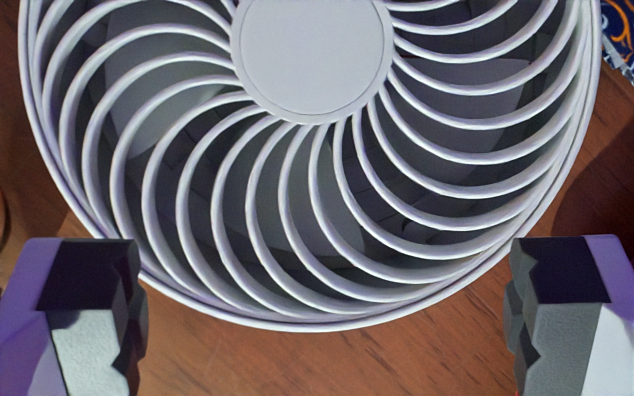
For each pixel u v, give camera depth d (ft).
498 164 0.728
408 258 0.707
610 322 0.360
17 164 0.690
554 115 0.626
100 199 0.560
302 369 0.786
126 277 0.351
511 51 0.710
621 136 0.804
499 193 0.610
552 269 0.377
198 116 0.672
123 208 0.564
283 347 0.777
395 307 0.611
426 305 0.613
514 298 0.411
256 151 0.646
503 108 0.653
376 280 0.679
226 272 0.655
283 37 0.554
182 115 0.553
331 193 0.630
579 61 0.601
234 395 0.777
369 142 0.707
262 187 0.645
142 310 0.376
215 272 0.644
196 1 0.538
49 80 0.526
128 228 0.562
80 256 0.341
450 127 0.659
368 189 0.711
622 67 0.775
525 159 0.694
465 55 0.585
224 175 0.566
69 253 0.341
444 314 0.804
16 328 0.299
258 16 0.548
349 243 0.640
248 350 0.771
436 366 0.813
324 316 0.601
